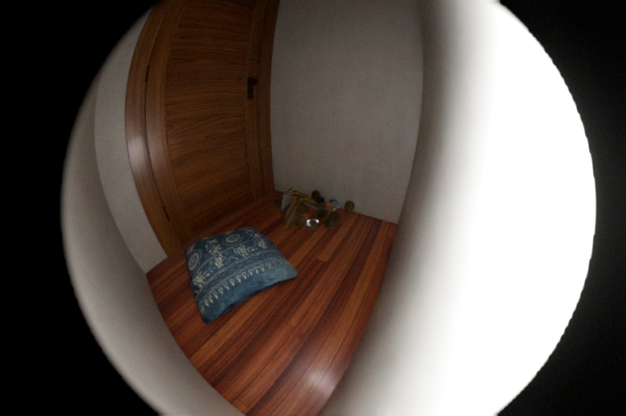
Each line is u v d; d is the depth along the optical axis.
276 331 0.462
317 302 0.588
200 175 0.808
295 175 1.311
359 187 1.103
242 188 1.137
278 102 1.081
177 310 0.413
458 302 0.059
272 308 0.545
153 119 0.411
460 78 0.097
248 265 0.575
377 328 0.266
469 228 0.077
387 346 0.141
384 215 1.104
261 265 0.598
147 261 0.512
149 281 0.464
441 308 0.075
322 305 0.577
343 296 0.617
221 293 0.477
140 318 0.172
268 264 0.618
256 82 0.847
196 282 0.495
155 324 0.241
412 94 0.692
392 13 0.440
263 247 0.676
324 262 0.781
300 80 0.928
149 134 0.422
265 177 1.302
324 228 1.021
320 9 0.568
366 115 0.871
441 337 0.056
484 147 0.067
